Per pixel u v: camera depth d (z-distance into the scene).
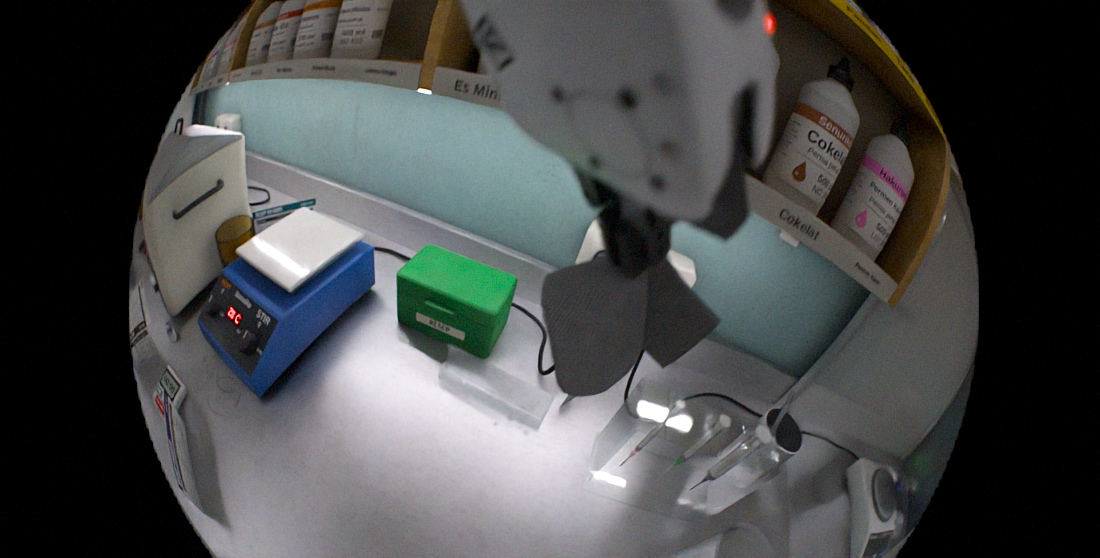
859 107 0.259
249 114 0.525
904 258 0.243
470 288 0.423
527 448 0.378
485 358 0.456
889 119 0.240
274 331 0.301
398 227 0.563
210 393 0.265
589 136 0.098
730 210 0.097
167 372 0.221
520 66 0.092
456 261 0.455
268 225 0.459
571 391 0.250
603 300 0.189
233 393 0.284
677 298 0.203
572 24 0.062
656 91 0.065
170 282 0.259
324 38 0.313
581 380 0.242
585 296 0.188
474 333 0.429
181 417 0.212
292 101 0.485
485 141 0.457
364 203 0.555
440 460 0.336
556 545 0.298
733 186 0.093
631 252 0.164
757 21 0.052
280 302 0.321
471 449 0.357
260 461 0.249
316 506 0.247
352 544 0.235
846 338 0.407
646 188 0.099
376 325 0.442
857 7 0.111
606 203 0.156
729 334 0.516
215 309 0.288
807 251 0.403
